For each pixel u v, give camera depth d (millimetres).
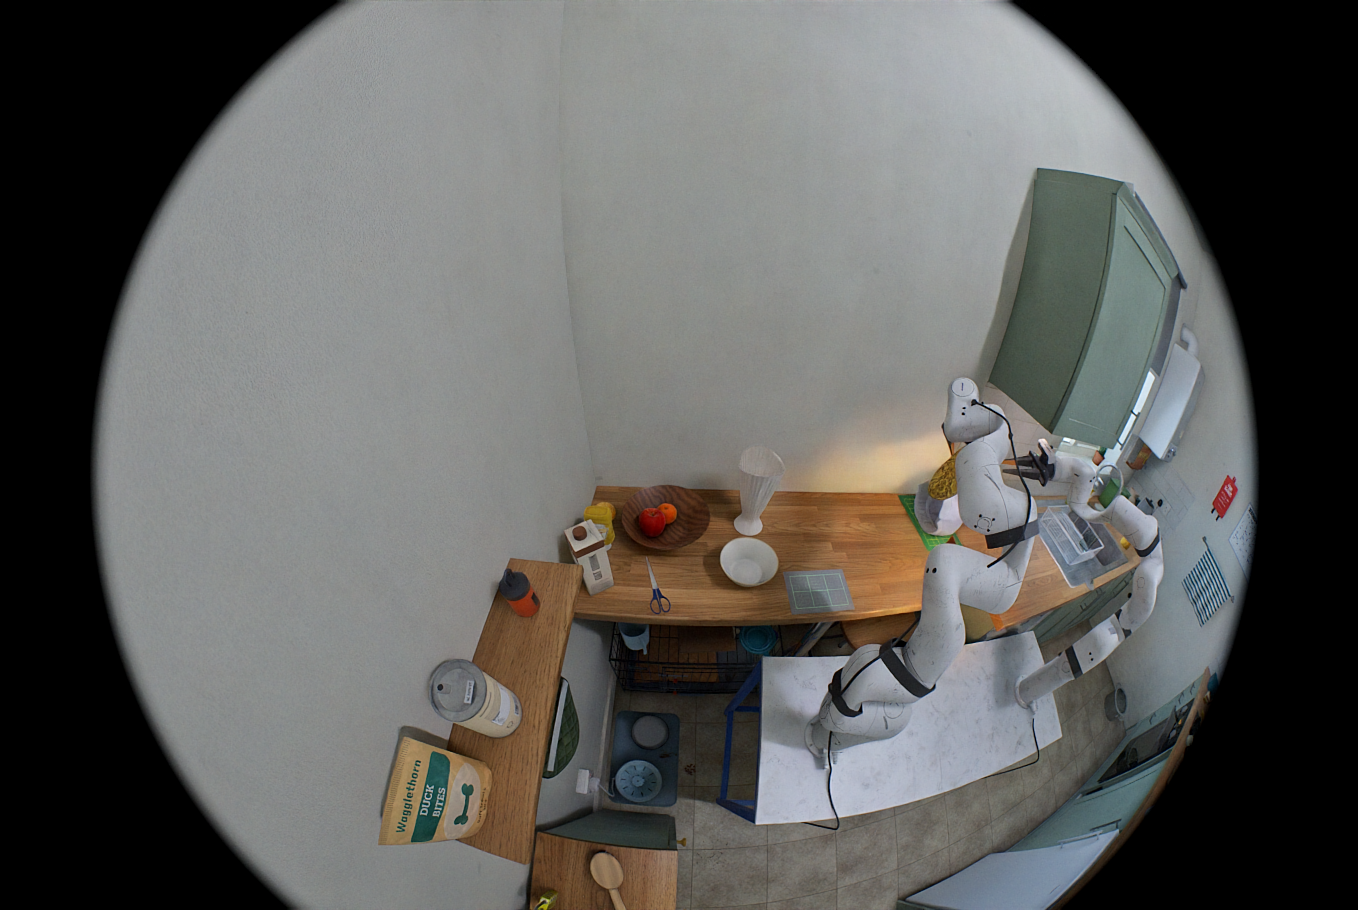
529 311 556
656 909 281
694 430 996
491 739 306
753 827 871
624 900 296
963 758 476
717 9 238
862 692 399
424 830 135
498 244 405
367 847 89
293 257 108
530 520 627
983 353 741
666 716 1293
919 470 1053
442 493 359
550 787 566
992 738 487
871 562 890
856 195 542
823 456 1036
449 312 334
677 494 1039
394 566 268
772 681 751
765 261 679
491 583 471
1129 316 267
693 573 881
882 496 1111
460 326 362
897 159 455
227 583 80
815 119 431
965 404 544
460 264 331
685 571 886
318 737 116
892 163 466
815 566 890
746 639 1116
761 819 477
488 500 471
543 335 634
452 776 204
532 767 287
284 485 142
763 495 869
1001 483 367
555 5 189
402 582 278
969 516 385
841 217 585
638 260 691
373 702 197
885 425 945
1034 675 525
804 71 345
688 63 361
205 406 65
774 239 642
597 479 1134
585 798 805
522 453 587
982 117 277
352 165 118
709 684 1408
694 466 1083
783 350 822
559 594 488
